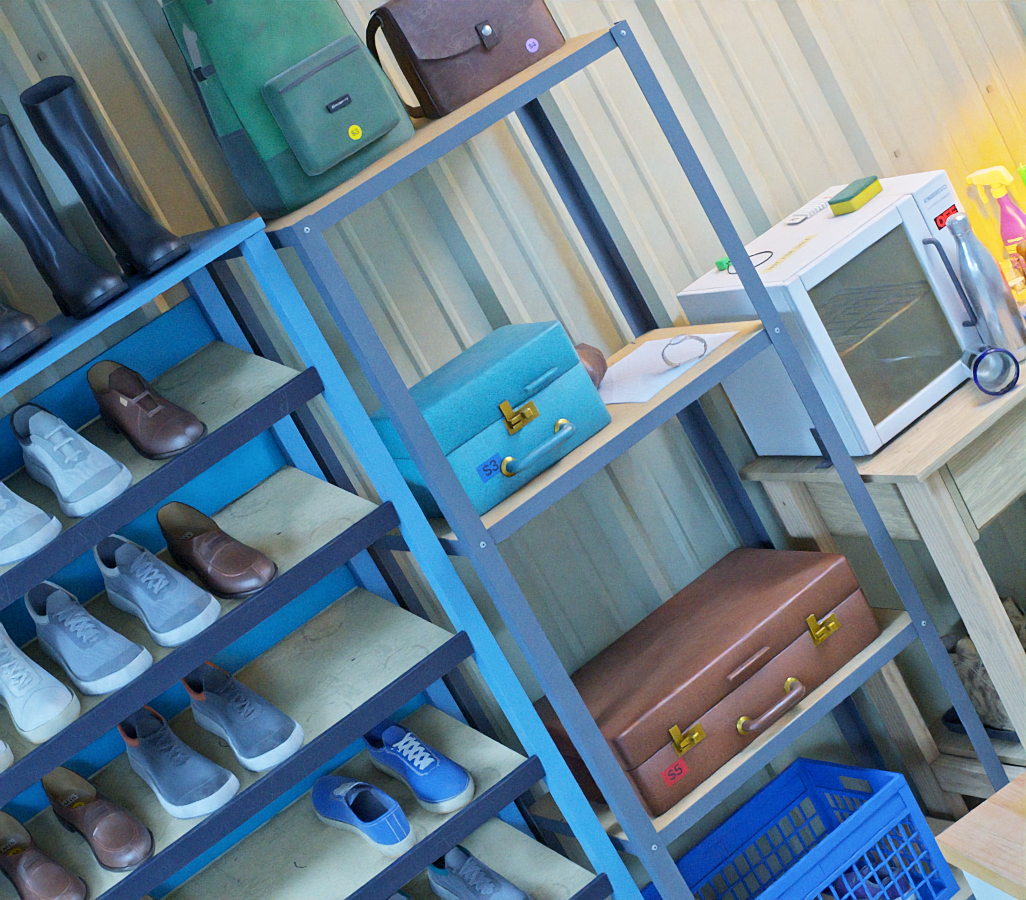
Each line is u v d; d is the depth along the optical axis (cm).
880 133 480.8
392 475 381.1
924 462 409.6
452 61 395.0
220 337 401.7
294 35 379.7
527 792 433.9
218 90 377.0
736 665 408.8
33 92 382.4
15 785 350.7
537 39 400.9
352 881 384.9
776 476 445.2
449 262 433.1
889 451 423.7
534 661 385.7
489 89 398.1
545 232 442.8
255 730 376.6
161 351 398.1
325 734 375.1
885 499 432.1
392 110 384.0
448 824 385.5
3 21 390.6
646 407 398.9
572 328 445.1
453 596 386.3
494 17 396.7
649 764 400.3
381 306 426.4
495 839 422.7
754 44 465.8
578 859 446.1
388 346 427.2
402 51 394.3
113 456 378.0
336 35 383.8
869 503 417.5
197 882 398.9
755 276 405.8
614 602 449.7
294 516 392.9
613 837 403.9
